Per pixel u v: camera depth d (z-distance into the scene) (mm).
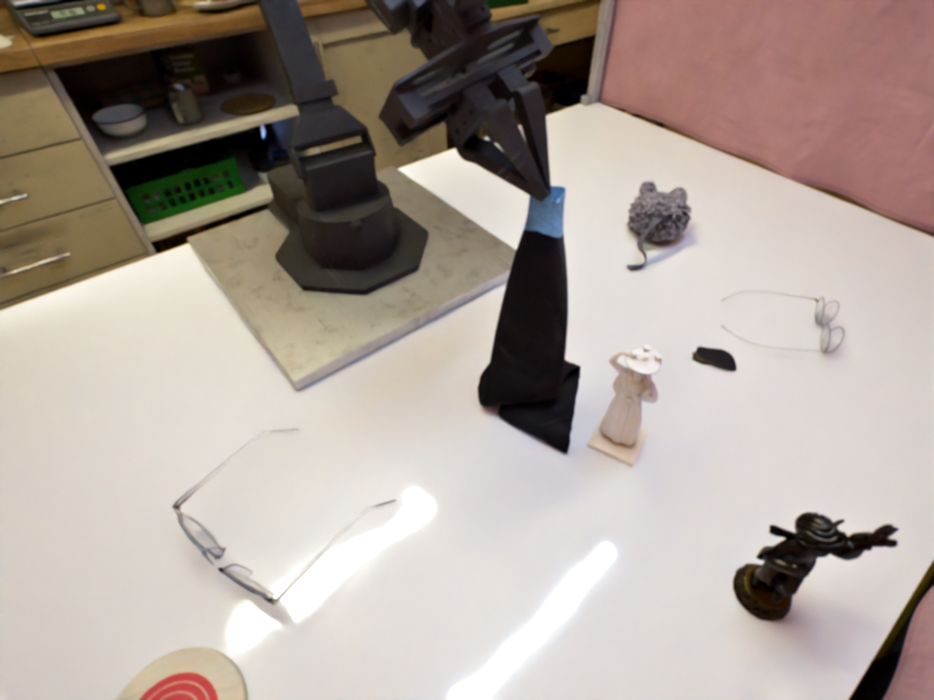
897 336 642
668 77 1023
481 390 577
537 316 460
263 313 642
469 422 550
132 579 436
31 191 1249
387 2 334
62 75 1579
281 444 530
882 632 410
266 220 788
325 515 477
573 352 621
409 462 516
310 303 655
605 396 575
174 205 1628
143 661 394
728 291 702
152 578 437
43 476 503
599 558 450
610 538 462
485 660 396
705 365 608
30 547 455
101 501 485
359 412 558
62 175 1269
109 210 1377
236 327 649
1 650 399
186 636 406
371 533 465
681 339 637
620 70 1088
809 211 843
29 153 1206
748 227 810
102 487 495
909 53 730
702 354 605
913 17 706
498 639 406
